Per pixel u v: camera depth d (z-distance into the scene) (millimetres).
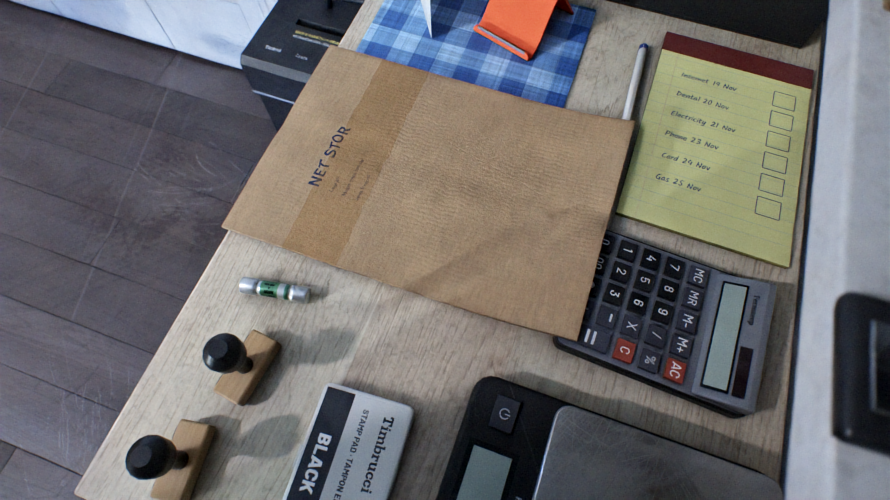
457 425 374
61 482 1034
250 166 1335
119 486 357
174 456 320
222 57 1429
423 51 515
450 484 337
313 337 400
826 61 193
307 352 395
